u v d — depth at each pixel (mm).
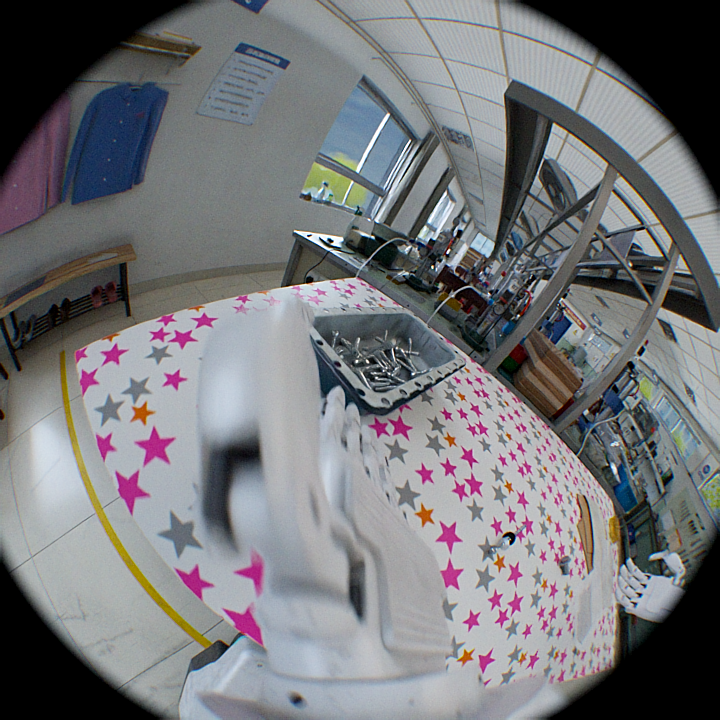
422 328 494
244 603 115
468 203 6042
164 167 789
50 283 409
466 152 2616
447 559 212
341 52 636
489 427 463
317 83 920
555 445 566
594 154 574
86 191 361
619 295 2608
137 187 732
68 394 565
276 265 2385
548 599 160
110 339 218
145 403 200
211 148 944
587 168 852
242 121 911
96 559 240
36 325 429
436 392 470
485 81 655
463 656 96
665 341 1427
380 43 546
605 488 658
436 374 352
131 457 154
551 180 798
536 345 844
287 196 1813
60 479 319
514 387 811
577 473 509
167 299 1376
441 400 457
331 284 658
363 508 55
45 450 311
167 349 263
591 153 599
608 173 249
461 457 357
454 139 2440
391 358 444
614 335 5070
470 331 920
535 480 392
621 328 3825
